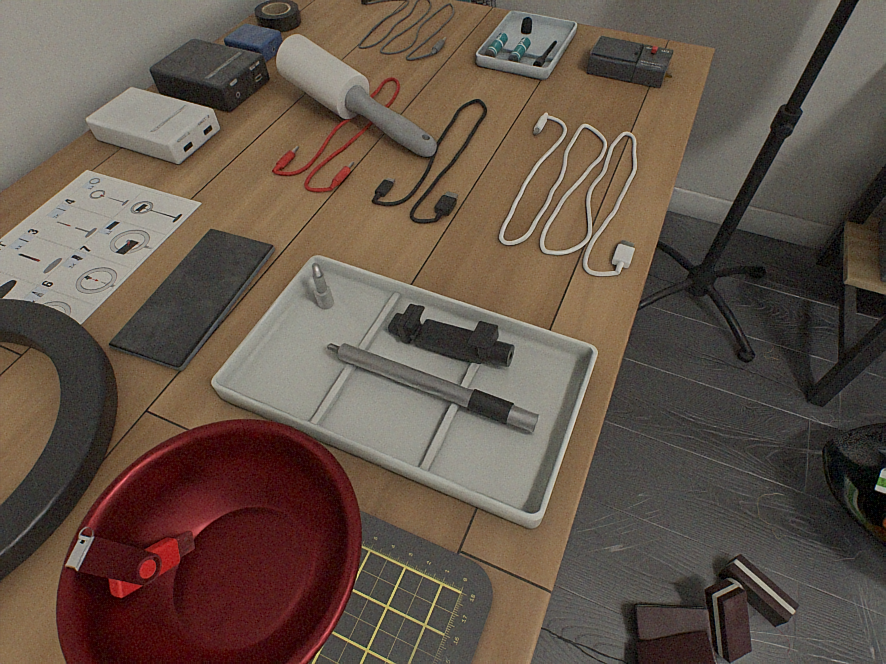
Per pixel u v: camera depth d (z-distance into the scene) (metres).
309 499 0.361
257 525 0.364
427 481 0.374
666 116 0.654
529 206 0.560
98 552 0.294
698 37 1.317
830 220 1.518
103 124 0.603
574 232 0.537
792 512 1.138
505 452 0.396
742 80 1.348
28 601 0.343
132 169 0.599
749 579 1.012
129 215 0.554
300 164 0.603
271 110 0.666
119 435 0.410
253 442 0.356
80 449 0.377
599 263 0.512
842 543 1.101
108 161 0.608
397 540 0.360
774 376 1.334
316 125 0.647
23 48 0.577
